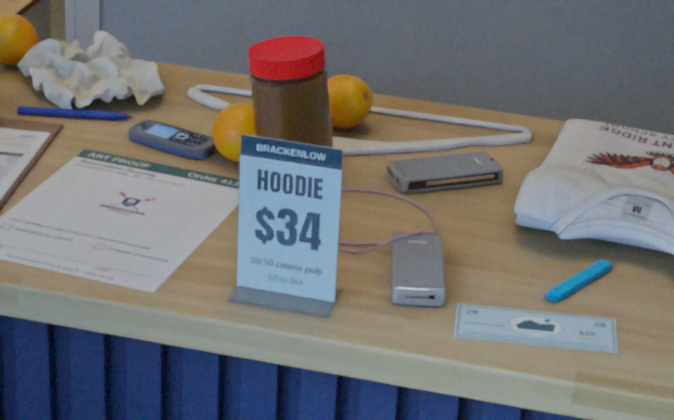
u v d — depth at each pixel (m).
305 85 1.884
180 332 1.685
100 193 1.905
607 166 1.952
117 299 1.696
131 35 3.435
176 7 3.384
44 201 1.881
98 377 1.763
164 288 1.721
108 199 1.893
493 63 3.269
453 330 1.675
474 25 3.246
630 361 1.640
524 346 1.655
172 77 2.220
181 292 1.715
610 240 1.846
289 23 3.339
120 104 2.132
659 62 3.187
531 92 3.274
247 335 1.667
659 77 3.199
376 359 1.642
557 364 1.628
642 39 3.177
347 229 1.858
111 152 2.004
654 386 1.602
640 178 1.932
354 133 2.089
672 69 3.186
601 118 3.261
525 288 1.759
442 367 1.628
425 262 1.759
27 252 1.774
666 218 1.819
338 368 1.657
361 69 3.342
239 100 2.163
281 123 1.899
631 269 1.809
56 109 2.084
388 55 3.315
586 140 2.011
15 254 1.768
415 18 3.270
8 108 2.103
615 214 1.826
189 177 1.954
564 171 1.887
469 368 1.621
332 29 3.322
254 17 3.352
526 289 1.758
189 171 1.968
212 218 1.865
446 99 3.324
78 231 1.821
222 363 1.731
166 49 3.428
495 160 1.994
